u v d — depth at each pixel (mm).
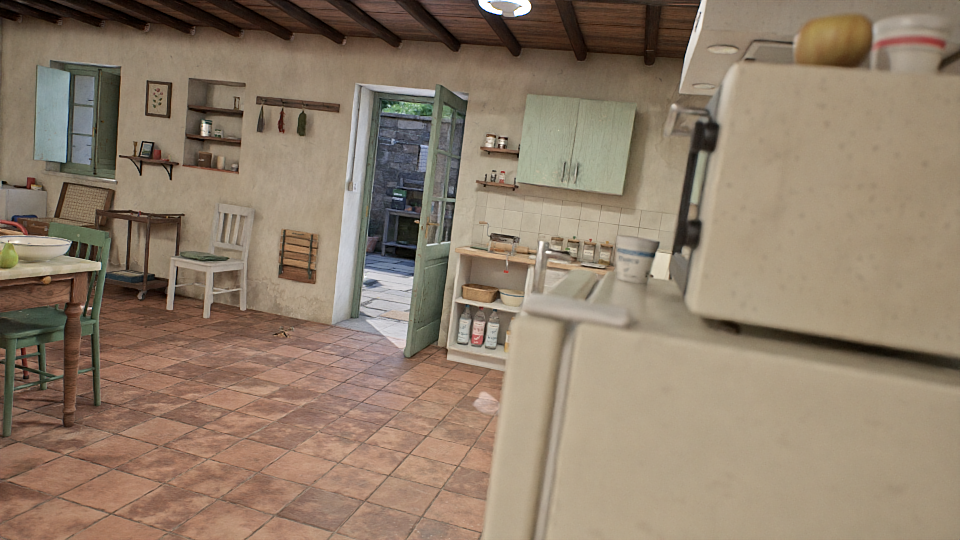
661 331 567
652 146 4450
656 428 553
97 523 2070
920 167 529
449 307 4969
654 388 550
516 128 4695
